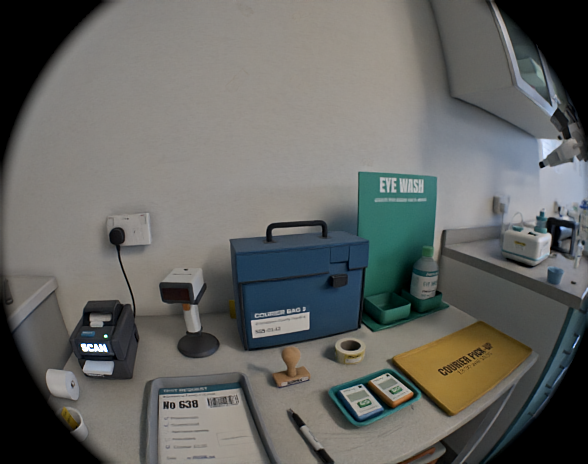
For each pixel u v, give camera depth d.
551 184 1.208
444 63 0.782
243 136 0.650
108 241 0.592
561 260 0.626
